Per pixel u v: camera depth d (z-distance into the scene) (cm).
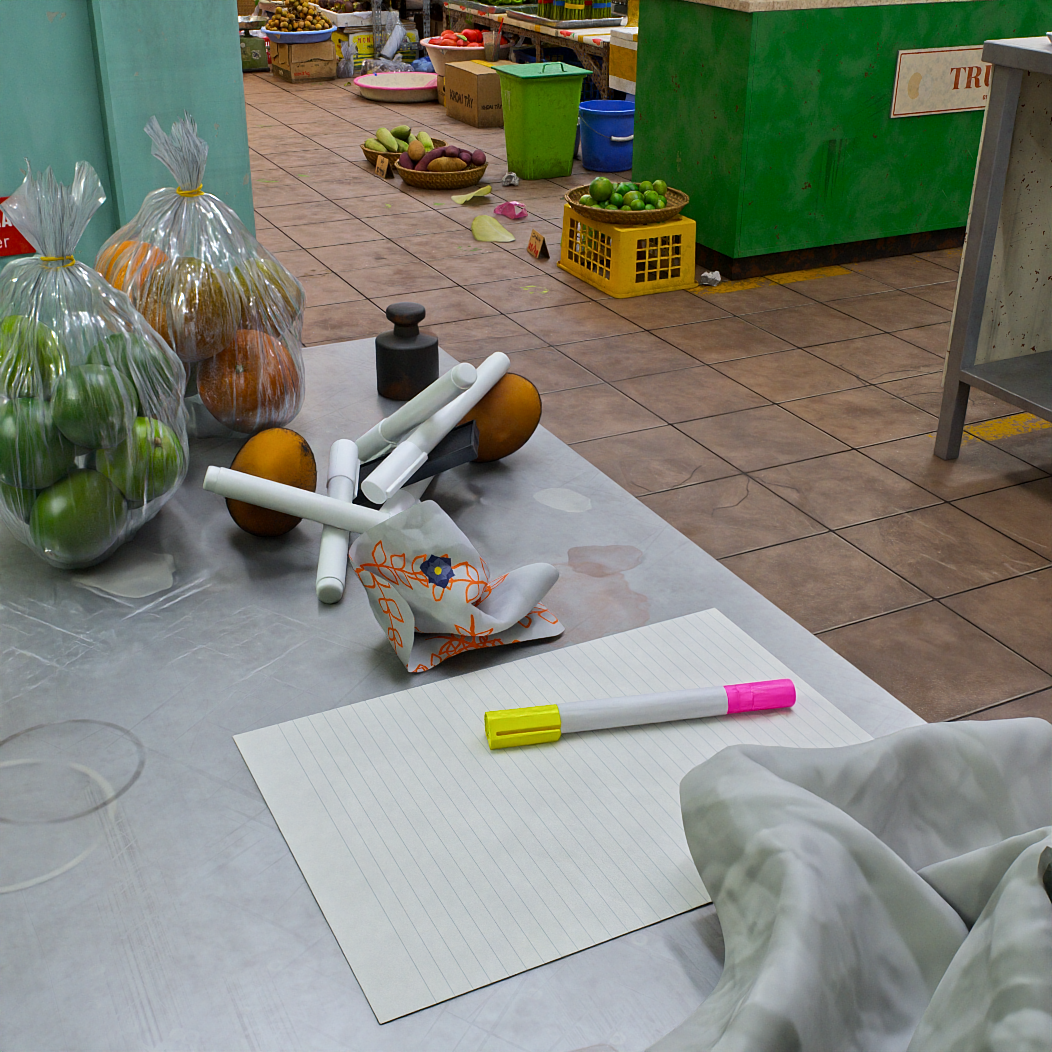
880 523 269.3
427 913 49.0
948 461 296.5
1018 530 267.0
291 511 70.8
